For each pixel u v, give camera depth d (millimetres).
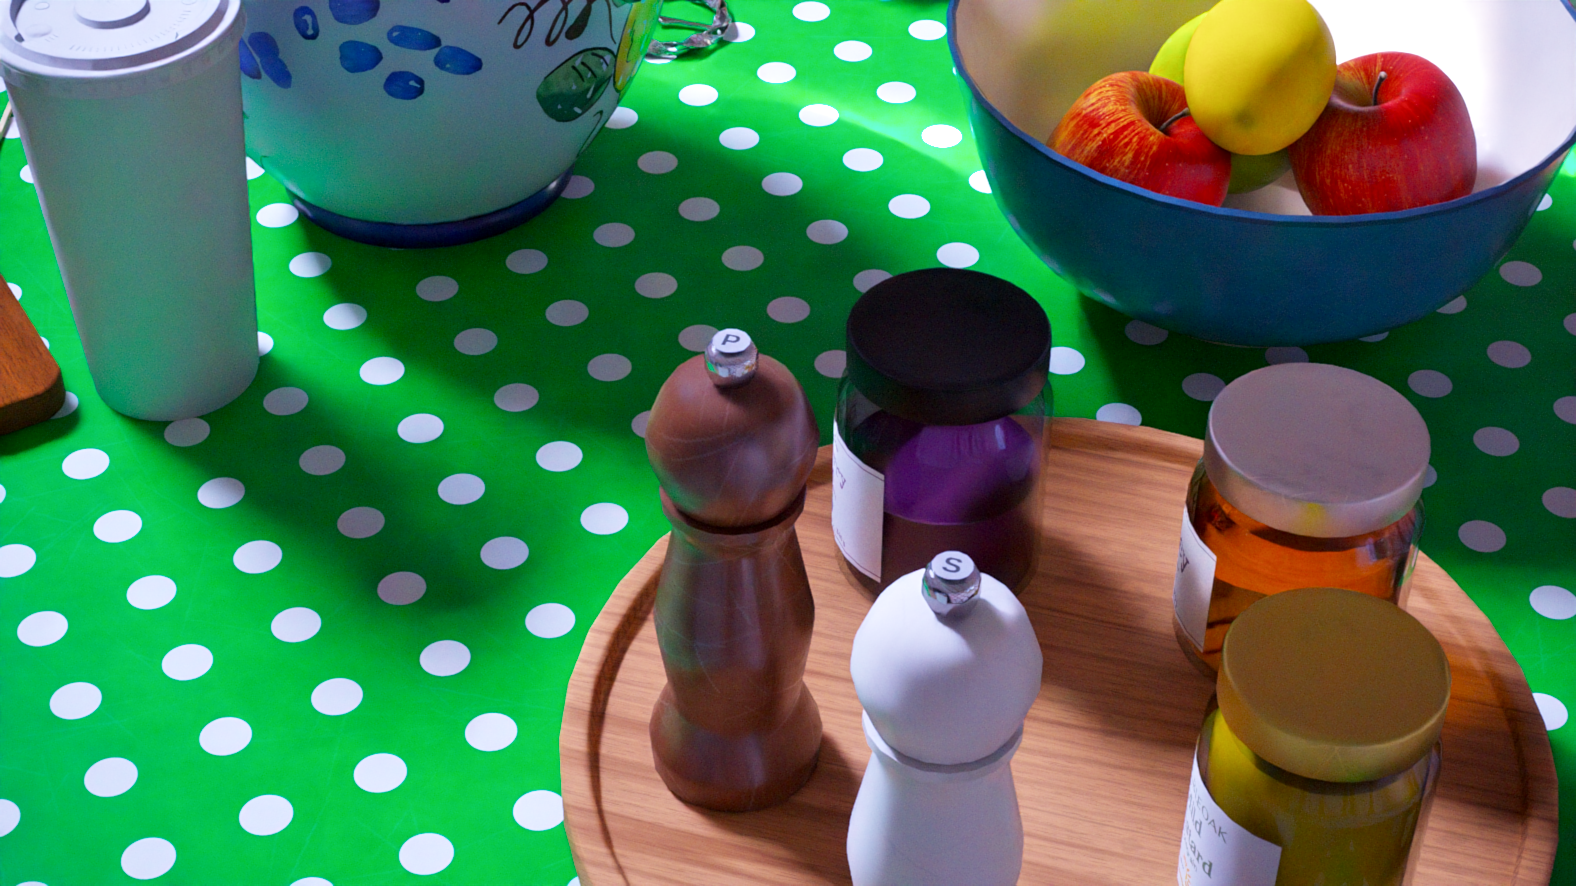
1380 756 689
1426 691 701
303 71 988
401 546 955
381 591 937
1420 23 1101
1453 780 818
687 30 1226
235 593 936
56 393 1007
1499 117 1070
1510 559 951
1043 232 994
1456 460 993
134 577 942
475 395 1021
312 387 1024
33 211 1114
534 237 1101
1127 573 889
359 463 990
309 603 932
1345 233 927
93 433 1003
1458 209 931
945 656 651
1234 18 1005
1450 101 1026
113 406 1012
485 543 956
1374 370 1035
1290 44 995
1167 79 1047
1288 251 935
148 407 1003
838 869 790
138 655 912
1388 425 813
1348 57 1123
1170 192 1015
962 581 651
